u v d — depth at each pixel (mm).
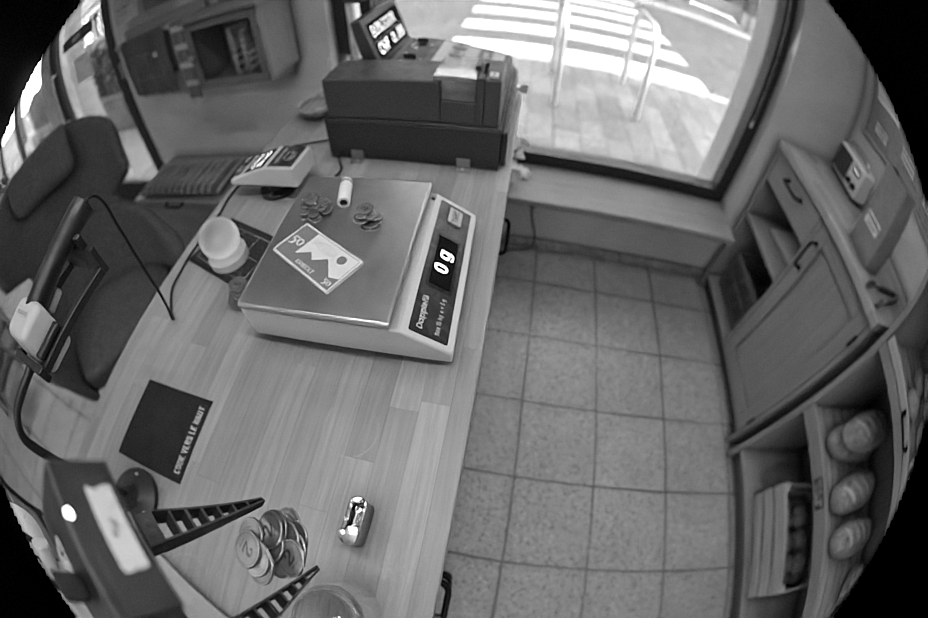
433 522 451
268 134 1671
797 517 973
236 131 1672
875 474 702
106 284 1363
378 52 804
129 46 1111
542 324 1720
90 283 318
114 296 1315
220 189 1555
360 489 473
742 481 1192
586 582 1120
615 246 1865
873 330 667
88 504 87
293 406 537
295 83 1438
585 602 1079
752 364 1306
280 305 517
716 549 1135
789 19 796
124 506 101
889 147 686
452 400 547
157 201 1588
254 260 696
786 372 1083
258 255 703
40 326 257
